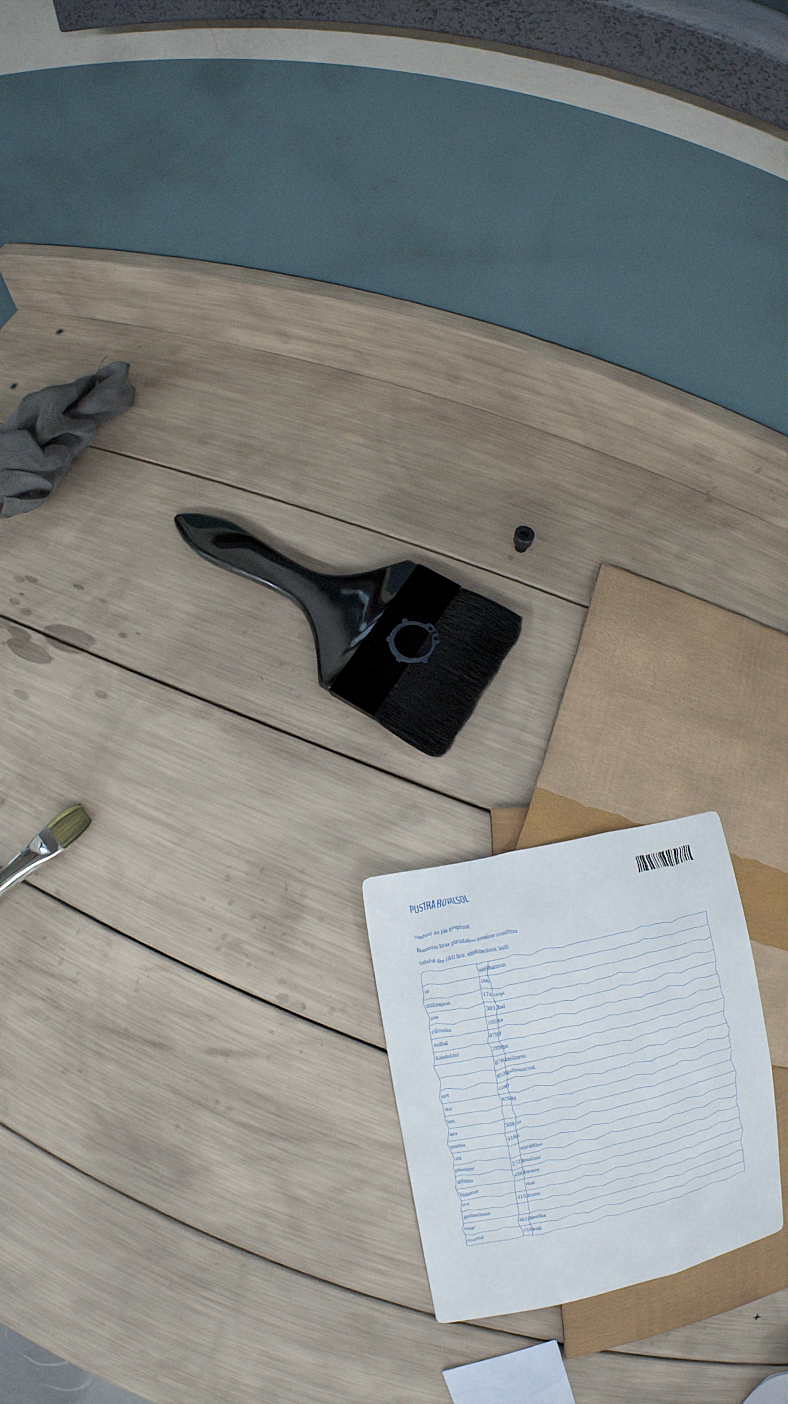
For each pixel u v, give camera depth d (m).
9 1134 0.368
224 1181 0.365
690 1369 0.309
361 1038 0.396
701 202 0.326
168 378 0.556
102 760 0.449
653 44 0.227
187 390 0.550
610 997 0.389
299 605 0.474
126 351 0.569
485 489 0.516
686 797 0.433
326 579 0.479
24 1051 0.387
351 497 0.513
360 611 0.471
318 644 0.464
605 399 0.476
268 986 0.405
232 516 0.508
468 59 0.293
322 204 0.429
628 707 0.454
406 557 0.496
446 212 0.405
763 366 0.412
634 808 0.431
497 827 0.432
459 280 0.456
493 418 0.538
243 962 0.410
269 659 0.471
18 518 0.511
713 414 0.452
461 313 0.484
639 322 0.428
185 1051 0.391
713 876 0.413
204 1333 0.327
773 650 0.471
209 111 0.372
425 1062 0.387
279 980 0.406
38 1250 0.341
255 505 0.511
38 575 0.494
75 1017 0.396
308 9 0.263
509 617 0.470
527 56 0.280
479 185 0.377
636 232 0.365
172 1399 0.306
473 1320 0.333
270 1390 0.313
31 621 0.482
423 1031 0.393
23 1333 0.317
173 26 0.307
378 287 0.487
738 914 0.403
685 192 0.324
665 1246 0.335
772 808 0.429
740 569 0.496
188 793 0.443
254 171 0.415
